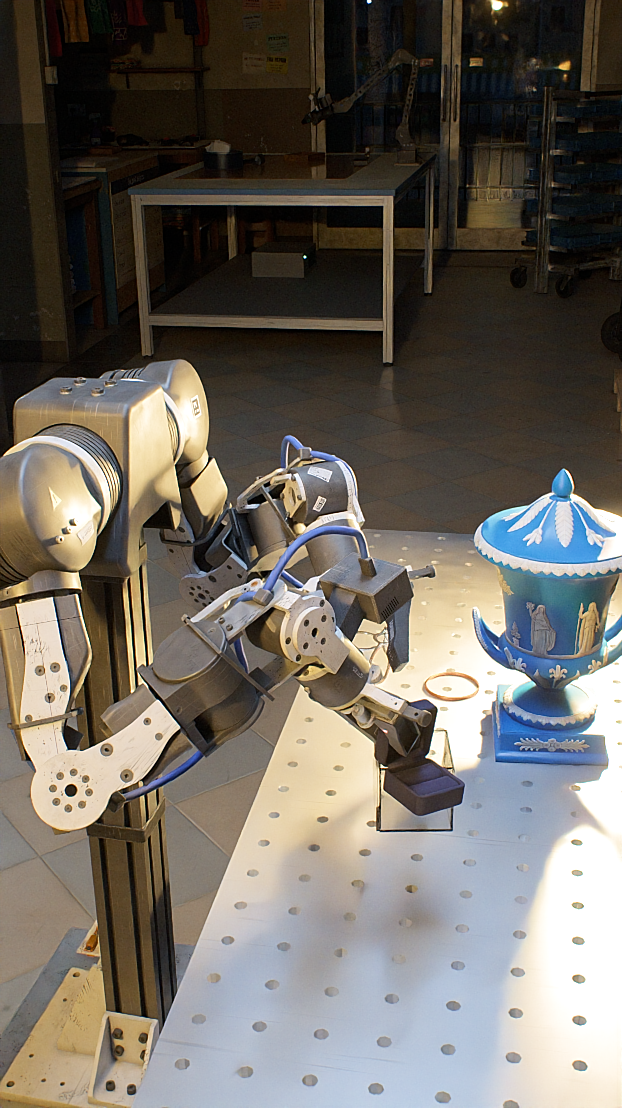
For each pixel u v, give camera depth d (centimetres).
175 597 372.1
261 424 533.9
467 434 515.1
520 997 108.8
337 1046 104.0
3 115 599.5
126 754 96.6
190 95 923.2
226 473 475.6
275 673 105.1
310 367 622.4
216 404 563.9
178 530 135.7
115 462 109.4
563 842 129.3
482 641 141.7
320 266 750.7
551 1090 99.2
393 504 441.1
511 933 116.5
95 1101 134.3
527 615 138.0
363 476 469.3
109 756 96.4
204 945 115.8
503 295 779.1
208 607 105.6
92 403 109.8
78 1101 135.0
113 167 701.3
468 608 181.7
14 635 98.1
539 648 138.9
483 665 165.4
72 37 647.9
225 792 276.2
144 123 936.5
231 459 491.0
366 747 147.1
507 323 705.7
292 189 596.5
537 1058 102.3
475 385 585.1
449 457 488.0
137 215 617.9
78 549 100.9
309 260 730.3
